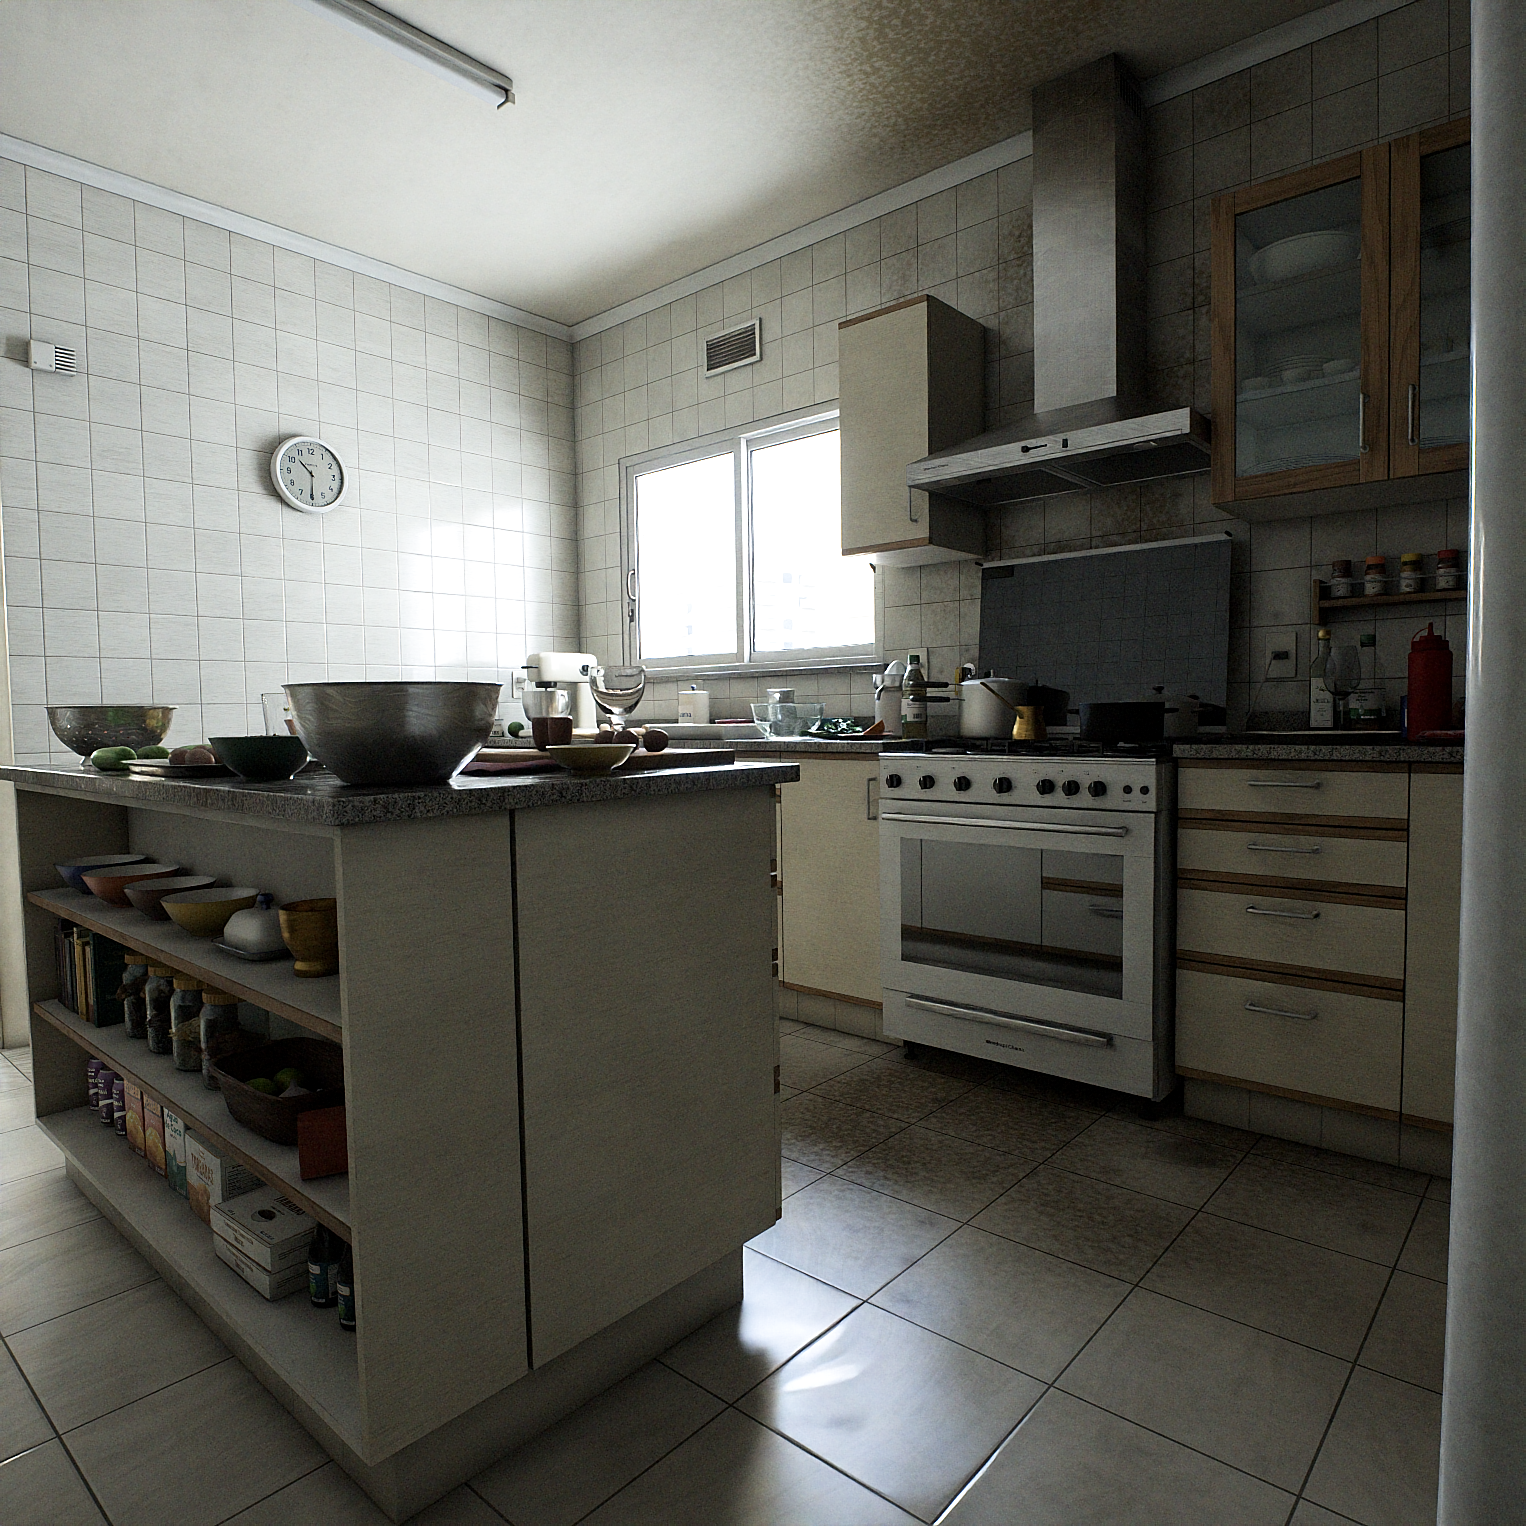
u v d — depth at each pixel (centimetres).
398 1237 115.0
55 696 306.6
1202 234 271.8
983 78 273.5
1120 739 234.2
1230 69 263.8
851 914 292.3
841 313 353.5
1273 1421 134.2
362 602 381.3
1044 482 281.6
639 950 142.4
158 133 291.0
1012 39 257.3
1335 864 207.3
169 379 328.4
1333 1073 209.4
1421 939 197.7
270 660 355.8
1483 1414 26.9
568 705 404.9
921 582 337.5
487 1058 123.7
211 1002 157.7
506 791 121.3
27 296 297.9
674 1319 153.6
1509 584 25.7
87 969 195.0
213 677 341.5
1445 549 238.9
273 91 273.1
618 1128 140.1
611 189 329.6
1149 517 285.8
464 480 413.2
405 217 345.1
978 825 247.2
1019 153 304.9
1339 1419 134.1
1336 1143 215.8
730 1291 163.2
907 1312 161.3
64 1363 149.9
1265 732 230.6
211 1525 119.0
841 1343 153.6
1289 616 262.7
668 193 332.8
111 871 197.1
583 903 134.5
